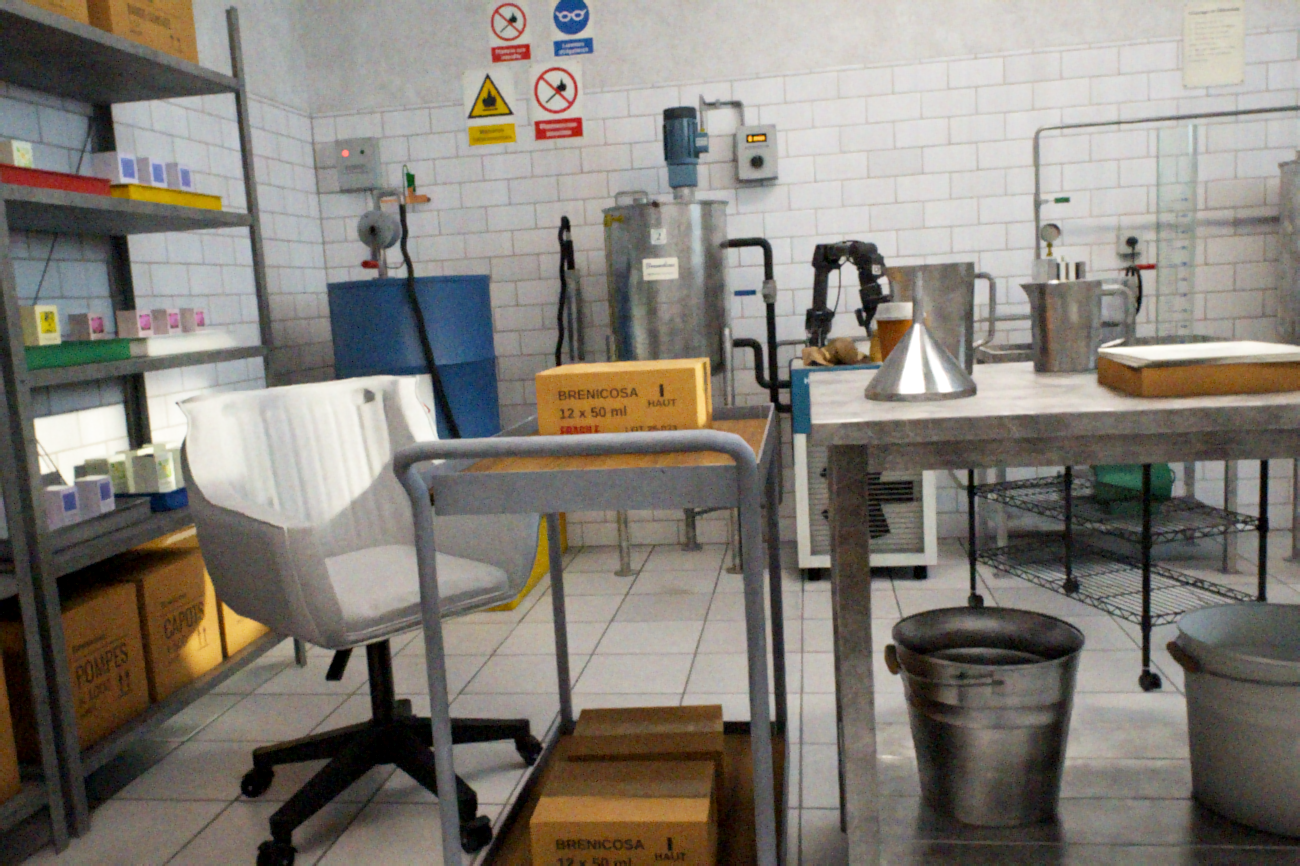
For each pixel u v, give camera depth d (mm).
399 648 3217
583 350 4167
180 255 3360
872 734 1323
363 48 4223
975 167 3956
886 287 4063
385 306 3584
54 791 2075
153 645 2471
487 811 2154
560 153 4170
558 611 2070
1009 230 3970
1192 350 1366
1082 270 3499
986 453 1263
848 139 4007
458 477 1374
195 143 3468
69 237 2856
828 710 2558
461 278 3669
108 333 3001
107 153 2544
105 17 2456
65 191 2181
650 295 3670
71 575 2515
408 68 4208
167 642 2523
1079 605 3238
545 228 4221
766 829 1357
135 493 2602
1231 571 3474
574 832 1485
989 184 3957
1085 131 3884
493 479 1367
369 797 2249
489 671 2971
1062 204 3931
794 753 2335
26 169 2165
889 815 1602
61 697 2107
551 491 1359
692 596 3578
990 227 3978
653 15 4045
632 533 4344
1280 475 3954
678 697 2697
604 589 3729
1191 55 3794
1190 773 1677
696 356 3699
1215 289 3896
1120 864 1434
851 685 1318
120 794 2332
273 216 3960
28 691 2169
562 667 2085
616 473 1343
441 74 4193
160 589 2505
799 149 4038
